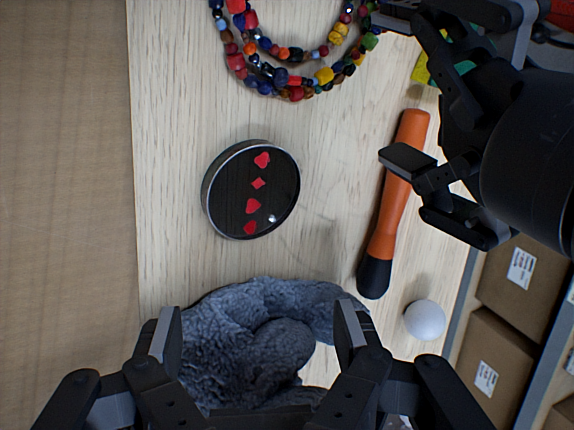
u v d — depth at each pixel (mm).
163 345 195
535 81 237
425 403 181
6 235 259
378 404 187
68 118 248
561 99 223
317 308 446
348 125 419
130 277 304
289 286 447
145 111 334
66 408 162
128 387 176
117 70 249
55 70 236
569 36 1833
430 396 169
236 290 408
